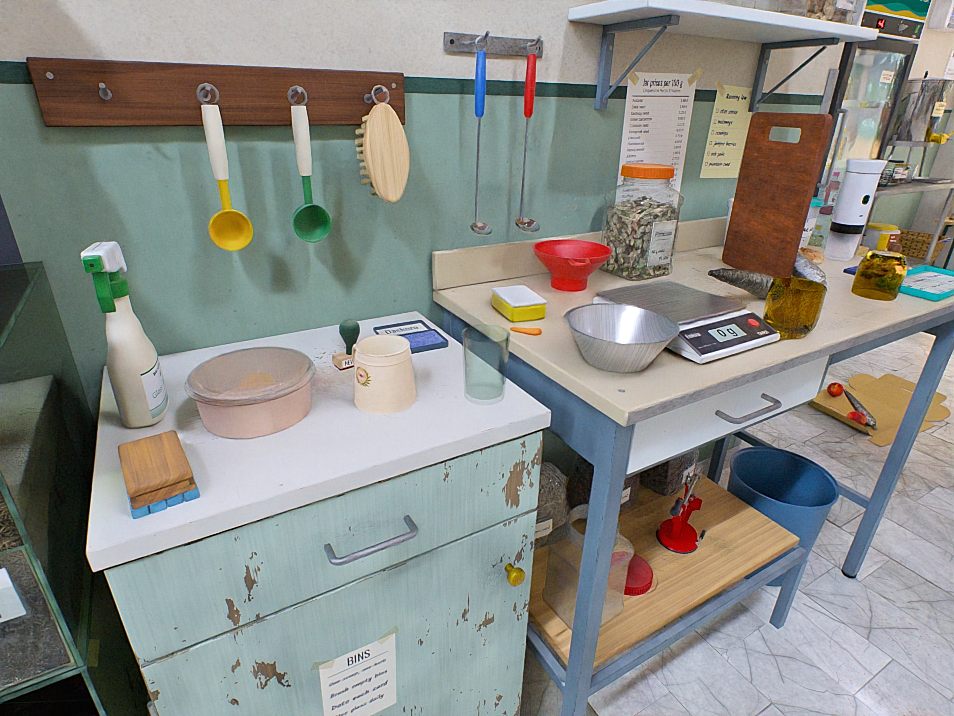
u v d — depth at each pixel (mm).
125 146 747
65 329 792
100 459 613
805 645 1323
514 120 1030
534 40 943
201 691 614
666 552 1235
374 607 704
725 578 1168
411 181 973
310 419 699
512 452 725
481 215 1072
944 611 1418
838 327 916
